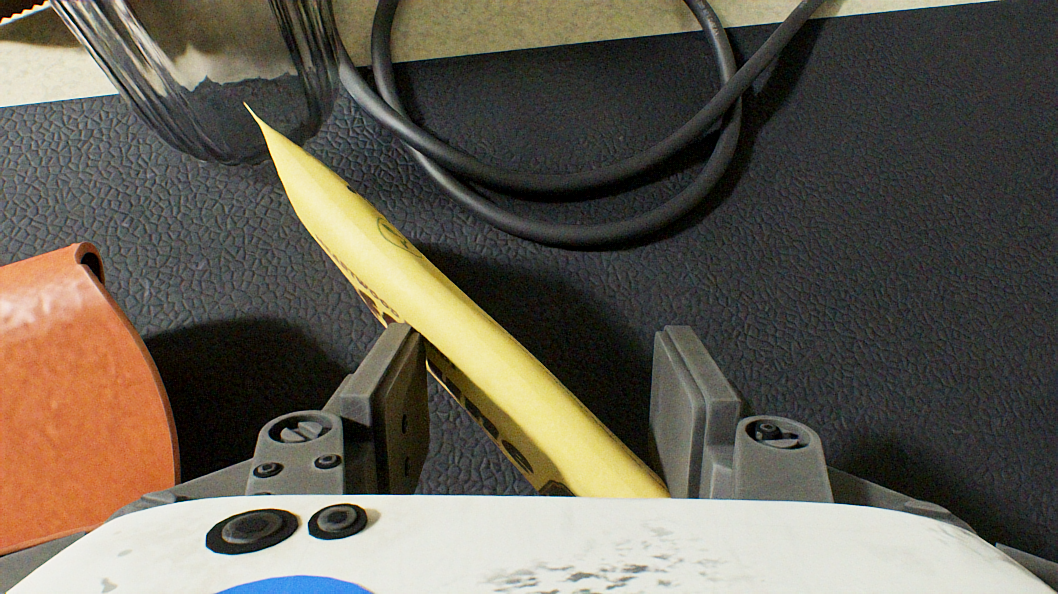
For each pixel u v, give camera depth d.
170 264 0.189
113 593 0.053
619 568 0.055
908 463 0.186
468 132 0.215
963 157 0.231
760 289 0.203
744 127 0.227
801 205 0.216
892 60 0.245
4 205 0.191
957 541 0.062
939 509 0.083
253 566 0.055
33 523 0.135
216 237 0.193
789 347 0.197
